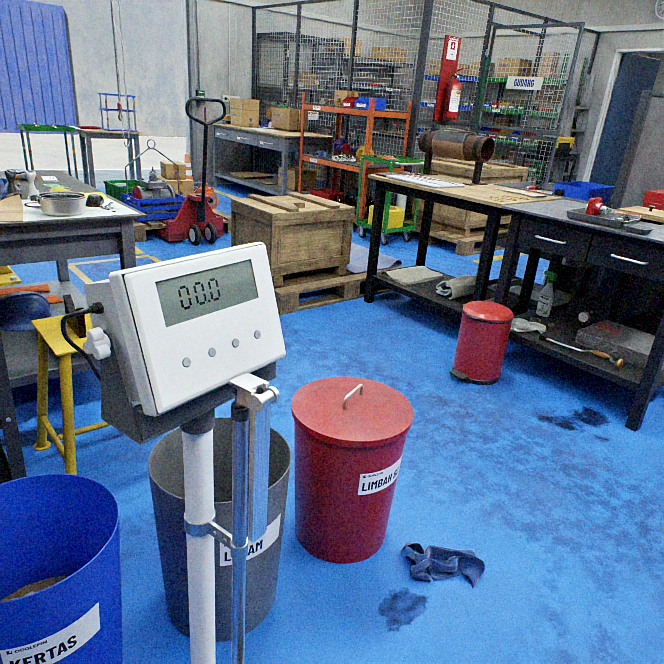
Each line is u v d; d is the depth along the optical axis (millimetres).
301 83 7479
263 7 7123
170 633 1381
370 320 3442
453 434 2313
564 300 3673
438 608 1508
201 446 812
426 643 1409
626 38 6877
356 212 5408
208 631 971
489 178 5219
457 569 1638
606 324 2863
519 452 2228
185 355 682
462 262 4912
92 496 1220
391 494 1604
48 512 1242
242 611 888
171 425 715
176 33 13490
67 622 1004
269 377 856
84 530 1263
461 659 1376
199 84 7141
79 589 998
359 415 1508
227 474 1534
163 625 1400
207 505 862
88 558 1290
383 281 3575
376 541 1643
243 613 892
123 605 1444
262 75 7689
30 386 2411
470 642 1422
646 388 2373
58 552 1285
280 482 1257
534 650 1416
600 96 7238
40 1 11583
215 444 1492
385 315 3543
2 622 932
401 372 2808
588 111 7291
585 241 2454
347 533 1569
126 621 1403
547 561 1698
